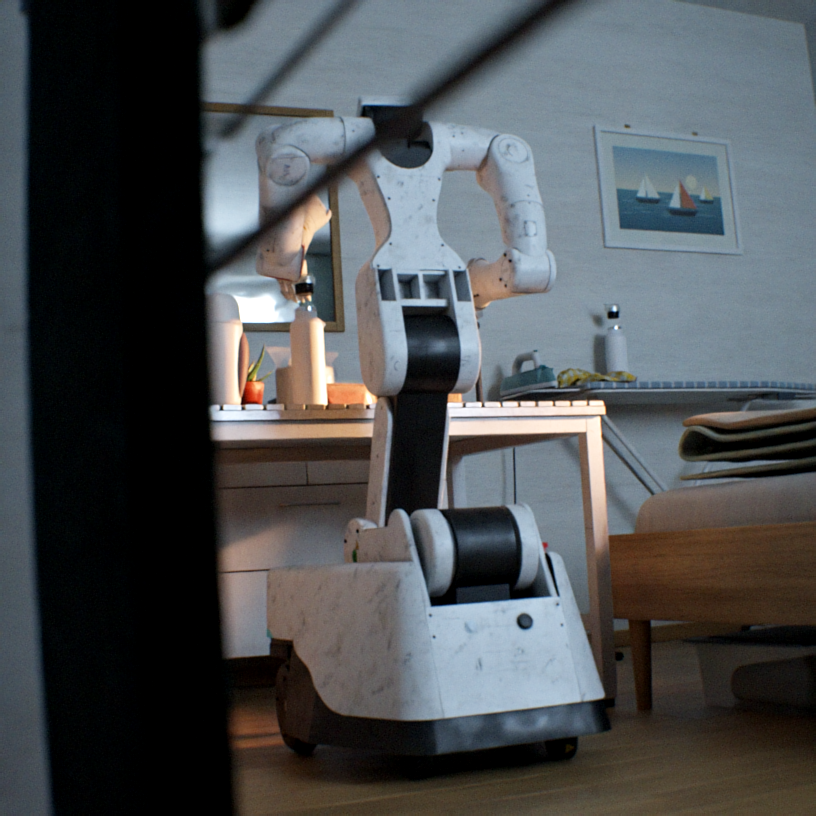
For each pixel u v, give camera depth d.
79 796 0.733
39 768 1.124
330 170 0.494
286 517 3.636
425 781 2.196
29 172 0.866
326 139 2.554
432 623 2.200
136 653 0.793
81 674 0.703
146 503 0.763
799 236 5.061
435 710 2.136
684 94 4.912
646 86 4.842
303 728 2.356
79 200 0.690
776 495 2.467
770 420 2.610
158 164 0.728
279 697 2.634
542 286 2.598
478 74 0.388
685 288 4.801
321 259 4.222
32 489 0.857
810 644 2.526
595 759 2.295
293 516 3.644
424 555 2.278
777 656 3.759
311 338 2.880
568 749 2.287
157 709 0.753
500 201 2.624
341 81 4.335
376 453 2.609
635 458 4.300
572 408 3.012
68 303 0.717
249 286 4.114
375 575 2.279
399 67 4.429
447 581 2.258
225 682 0.613
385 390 2.494
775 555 2.402
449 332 2.507
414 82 4.446
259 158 2.581
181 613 0.697
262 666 3.991
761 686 2.752
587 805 1.903
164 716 0.739
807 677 2.631
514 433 2.951
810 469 2.655
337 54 4.341
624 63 4.814
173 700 0.720
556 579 2.309
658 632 4.574
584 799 1.948
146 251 0.755
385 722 2.177
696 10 4.992
